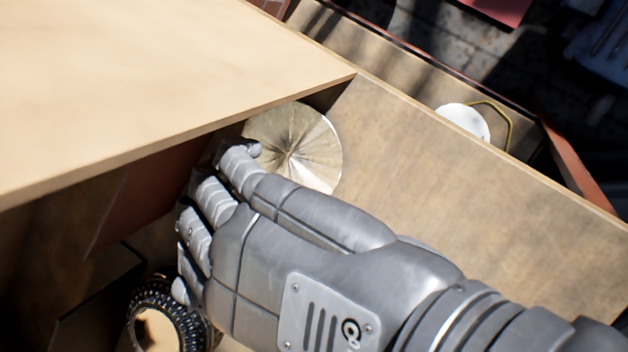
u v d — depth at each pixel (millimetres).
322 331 163
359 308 155
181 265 241
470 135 350
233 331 188
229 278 188
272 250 178
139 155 144
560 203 324
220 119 184
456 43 1019
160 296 431
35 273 568
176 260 473
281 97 237
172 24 264
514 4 955
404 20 1060
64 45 178
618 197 708
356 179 385
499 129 727
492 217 344
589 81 923
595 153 855
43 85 146
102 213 511
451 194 354
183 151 402
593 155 846
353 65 387
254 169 202
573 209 321
